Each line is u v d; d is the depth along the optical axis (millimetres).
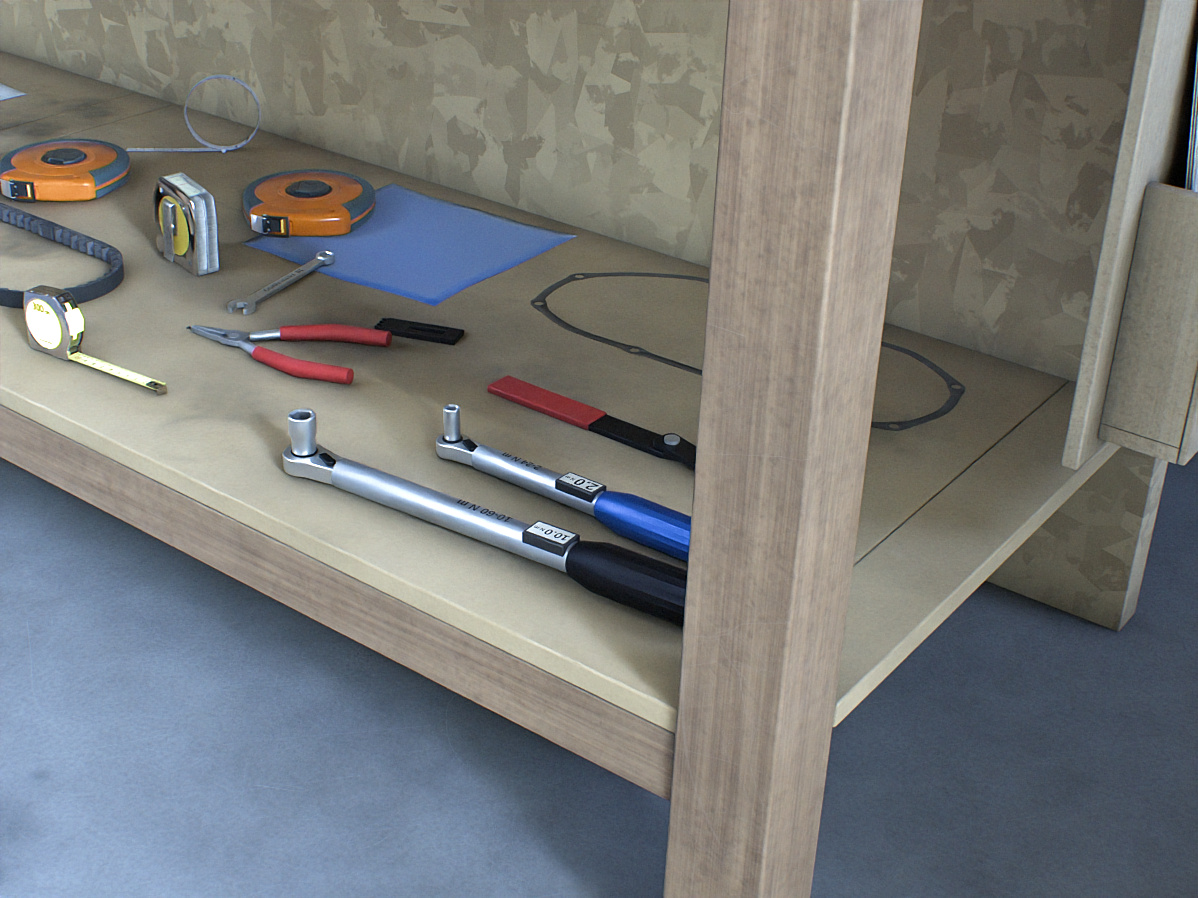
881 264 868
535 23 1637
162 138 1892
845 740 1335
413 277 1563
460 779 1275
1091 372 1102
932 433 1328
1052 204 1379
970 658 1440
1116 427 1139
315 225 1631
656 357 1430
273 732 1316
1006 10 1343
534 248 1638
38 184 1690
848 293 846
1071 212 1371
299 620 1452
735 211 842
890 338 1485
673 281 1580
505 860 1199
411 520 1181
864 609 1104
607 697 1033
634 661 1043
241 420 1303
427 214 1708
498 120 1710
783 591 911
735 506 910
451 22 1702
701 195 1590
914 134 1433
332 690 1367
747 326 863
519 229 1681
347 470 1200
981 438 1324
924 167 1438
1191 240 1061
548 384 1378
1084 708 1383
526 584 1115
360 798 1251
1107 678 1421
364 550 1144
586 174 1666
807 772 1005
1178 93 1065
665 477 1249
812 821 1039
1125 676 1425
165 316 1468
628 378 1394
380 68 1784
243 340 1409
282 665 1394
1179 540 1627
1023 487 1257
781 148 812
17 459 1362
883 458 1288
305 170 1738
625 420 1327
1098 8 1297
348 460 1209
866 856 1216
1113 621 1483
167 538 1268
